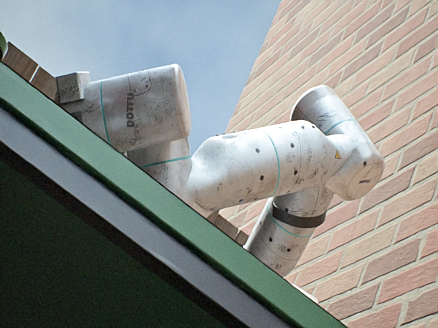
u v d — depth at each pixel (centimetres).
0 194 121.0
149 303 126.4
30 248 129.1
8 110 105.1
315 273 269.1
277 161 168.7
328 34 368.5
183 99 149.3
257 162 166.6
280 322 114.0
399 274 228.4
